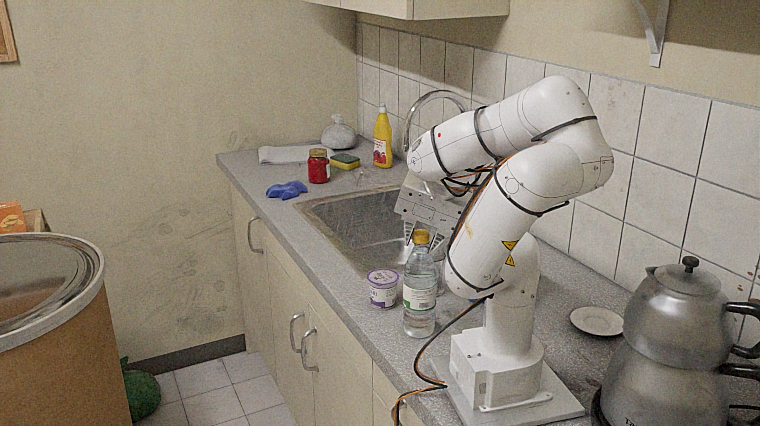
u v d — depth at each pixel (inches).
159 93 85.53
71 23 77.96
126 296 93.32
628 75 50.30
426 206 42.12
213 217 95.24
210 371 100.88
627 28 49.58
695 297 32.74
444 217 42.21
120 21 80.34
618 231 53.82
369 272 51.79
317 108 96.80
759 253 42.54
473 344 40.77
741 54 41.55
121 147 85.71
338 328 58.70
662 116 47.68
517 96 33.67
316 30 92.45
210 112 89.55
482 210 31.77
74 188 84.79
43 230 81.16
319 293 62.21
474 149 34.78
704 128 44.64
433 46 75.72
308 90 95.12
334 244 62.50
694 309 32.64
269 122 94.06
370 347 47.53
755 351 32.60
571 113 31.41
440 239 44.44
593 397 39.73
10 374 49.90
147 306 95.37
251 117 92.54
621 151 52.13
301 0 81.35
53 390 53.08
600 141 31.70
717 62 43.19
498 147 35.27
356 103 99.52
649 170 49.68
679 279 33.45
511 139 34.37
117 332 94.63
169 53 84.34
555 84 31.88
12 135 79.26
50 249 62.70
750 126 41.54
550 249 61.58
